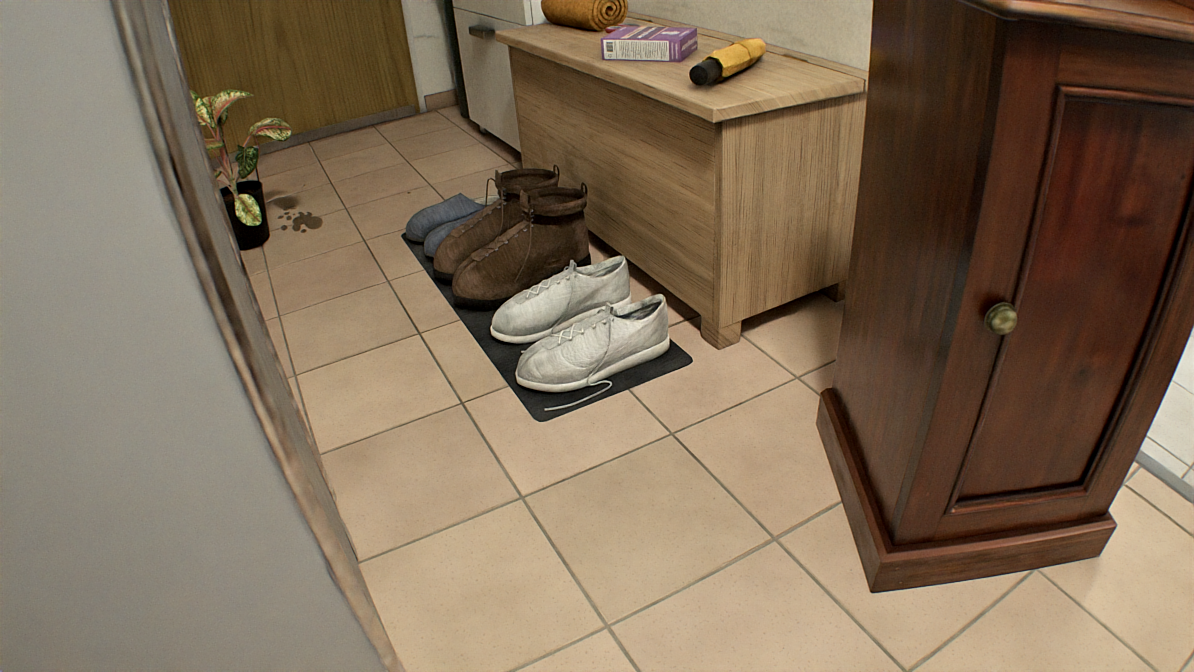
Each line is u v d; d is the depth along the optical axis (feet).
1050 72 1.550
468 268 4.541
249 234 5.714
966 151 1.824
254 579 1.420
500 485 3.366
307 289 5.119
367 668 1.738
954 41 1.795
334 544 1.493
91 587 1.212
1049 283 1.948
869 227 2.718
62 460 1.077
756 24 4.427
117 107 0.894
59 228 0.922
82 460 1.100
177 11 6.686
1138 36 1.466
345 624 1.621
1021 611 2.497
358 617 1.611
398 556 3.033
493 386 4.008
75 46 0.818
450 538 3.108
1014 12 1.438
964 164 1.846
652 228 4.329
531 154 5.711
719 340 4.090
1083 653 2.274
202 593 1.365
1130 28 1.424
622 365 3.979
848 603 2.663
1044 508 2.498
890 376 2.583
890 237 2.495
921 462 2.326
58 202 0.904
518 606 2.788
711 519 3.101
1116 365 2.130
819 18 3.919
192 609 1.369
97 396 1.070
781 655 2.505
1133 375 2.125
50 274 0.942
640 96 3.919
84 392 1.054
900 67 2.220
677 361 4.048
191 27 6.854
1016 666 2.298
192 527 1.284
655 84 3.634
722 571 2.862
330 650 1.638
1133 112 1.621
